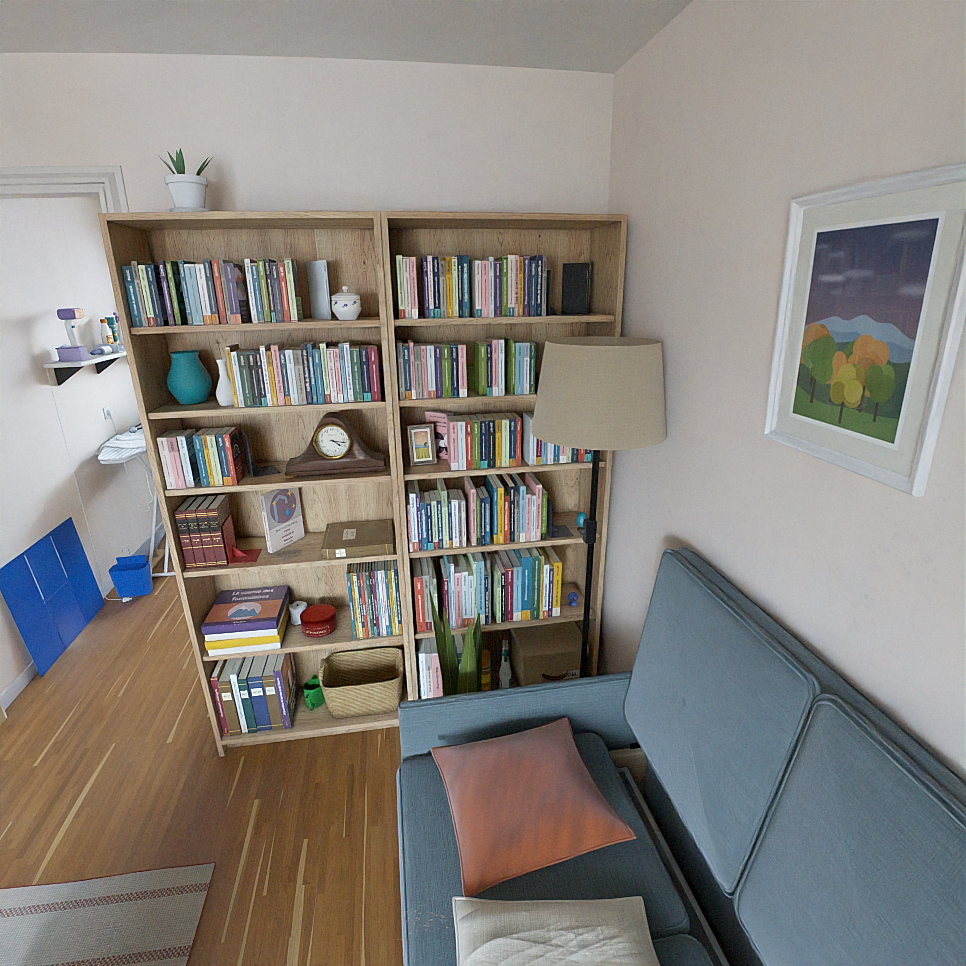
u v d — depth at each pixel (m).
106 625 3.073
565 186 1.992
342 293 1.780
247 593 2.226
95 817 1.917
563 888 1.272
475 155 1.906
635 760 1.819
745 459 1.347
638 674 1.647
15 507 2.622
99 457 3.111
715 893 1.443
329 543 2.043
